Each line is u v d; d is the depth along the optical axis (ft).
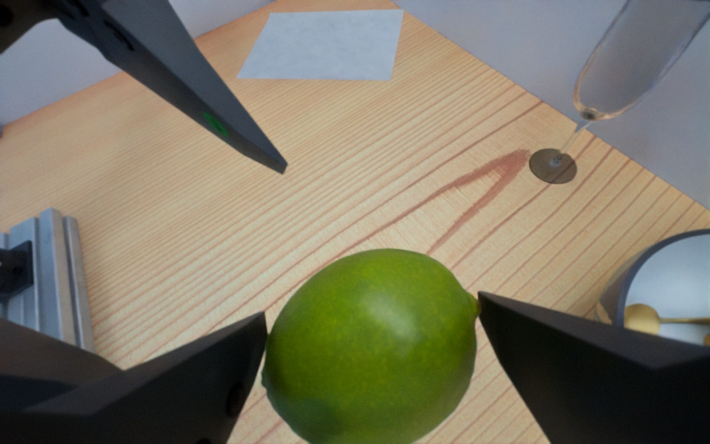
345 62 1.814
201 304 1.191
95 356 0.266
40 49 1.773
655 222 1.131
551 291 1.059
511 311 0.251
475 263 1.138
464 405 0.931
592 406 0.179
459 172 1.342
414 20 1.939
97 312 1.228
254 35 2.080
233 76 1.884
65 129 1.830
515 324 0.248
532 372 0.233
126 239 1.384
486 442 0.882
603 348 0.166
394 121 1.537
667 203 1.161
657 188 1.195
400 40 1.856
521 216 1.207
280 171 0.324
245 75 1.871
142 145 1.678
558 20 1.221
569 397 0.197
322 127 1.578
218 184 1.476
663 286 0.987
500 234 1.181
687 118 1.037
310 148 1.517
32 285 1.168
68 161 1.688
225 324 1.141
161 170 1.568
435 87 1.620
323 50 1.898
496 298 0.288
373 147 1.471
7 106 1.871
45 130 1.849
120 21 0.239
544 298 1.051
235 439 0.960
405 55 1.780
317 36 1.980
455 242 1.188
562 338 0.196
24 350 0.237
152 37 0.249
